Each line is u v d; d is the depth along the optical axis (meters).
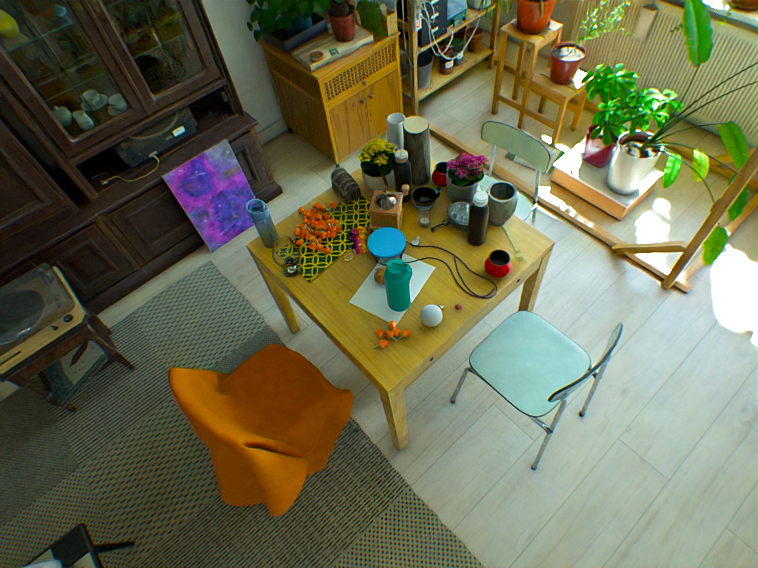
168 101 2.476
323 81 2.804
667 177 2.638
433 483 2.163
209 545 2.094
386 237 1.906
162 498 2.220
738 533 1.959
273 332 2.661
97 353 2.337
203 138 2.738
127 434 2.405
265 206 1.896
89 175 2.612
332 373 2.501
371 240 1.905
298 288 1.904
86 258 2.593
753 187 2.917
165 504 2.204
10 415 2.516
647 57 3.154
